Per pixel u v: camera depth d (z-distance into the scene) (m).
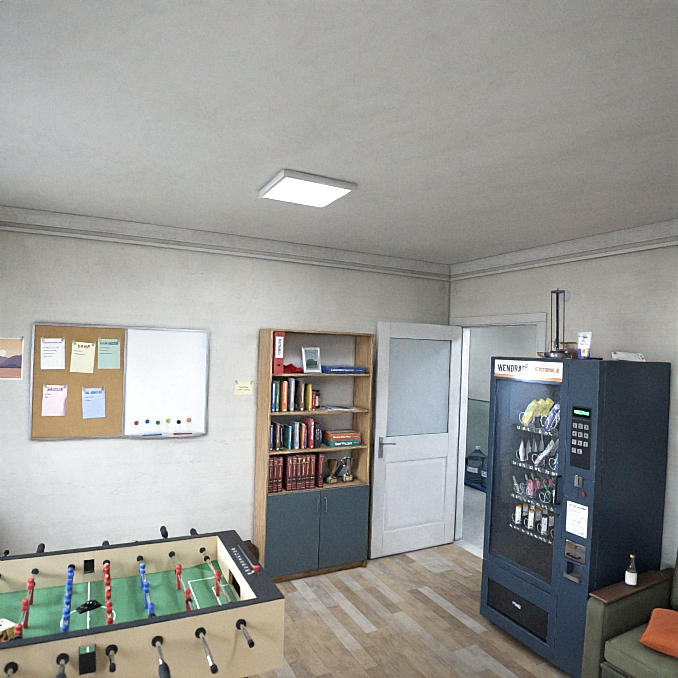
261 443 3.729
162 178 2.459
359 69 1.432
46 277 3.192
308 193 2.547
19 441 3.121
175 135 1.936
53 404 3.203
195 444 3.658
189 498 3.638
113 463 3.392
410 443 4.333
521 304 3.952
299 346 4.027
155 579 2.213
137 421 3.448
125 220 3.340
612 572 2.585
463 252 4.067
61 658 1.470
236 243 3.770
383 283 4.421
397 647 2.894
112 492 3.389
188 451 3.634
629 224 2.970
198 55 1.377
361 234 3.565
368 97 1.597
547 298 3.719
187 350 3.615
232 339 3.786
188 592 1.901
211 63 1.418
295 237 3.736
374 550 4.167
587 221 2.957
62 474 3.241
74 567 2.120
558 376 2.727
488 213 2.895
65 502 3.248
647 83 1.410
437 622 3.186
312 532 3.757
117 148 2.075
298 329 4.041
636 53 1.269
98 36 1.284
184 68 1.447
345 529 3.891
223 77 1.496
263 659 1.793
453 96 1.566
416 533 4.372
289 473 3.720
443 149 1.996
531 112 1.643
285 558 3.654
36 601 1.944
